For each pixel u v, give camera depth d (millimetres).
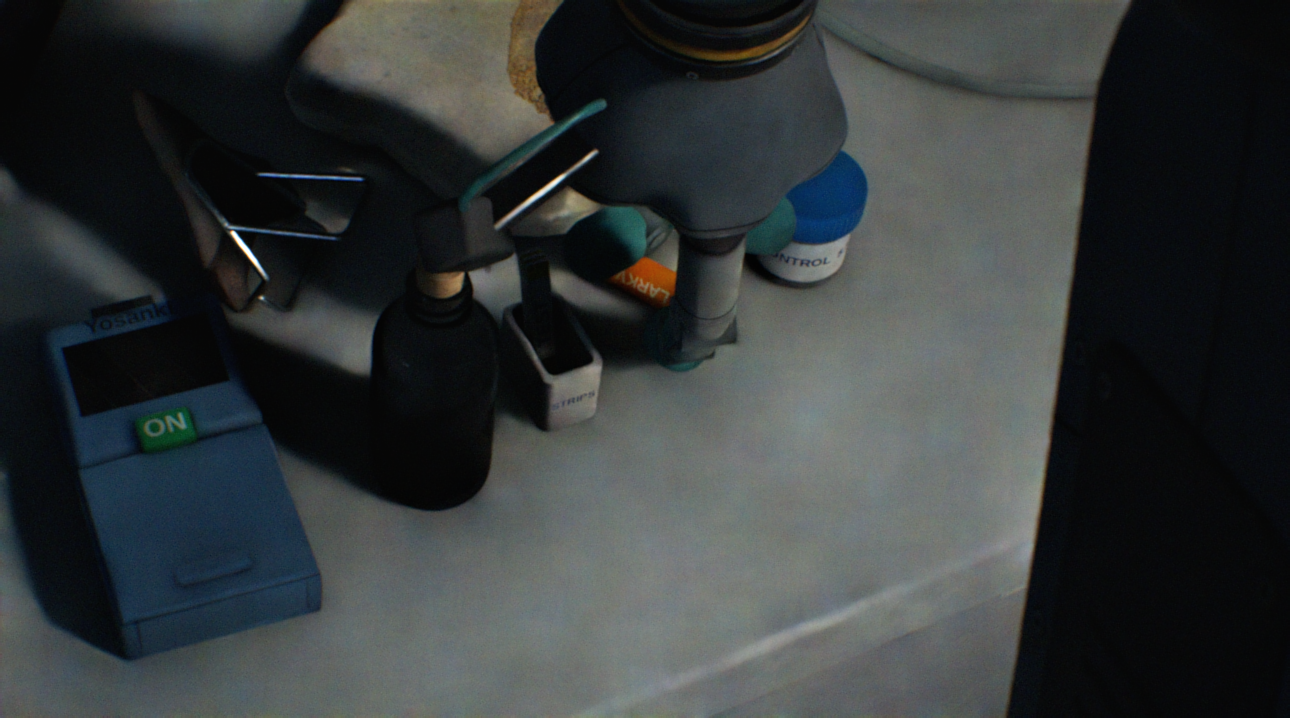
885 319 757
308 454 694
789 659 680
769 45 565
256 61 808
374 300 739
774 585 681
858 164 748
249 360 716
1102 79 255
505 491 693
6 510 667
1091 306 265
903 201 795
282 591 640
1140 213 249
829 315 756
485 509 688
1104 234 259
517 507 690
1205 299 234
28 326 715
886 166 806
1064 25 872
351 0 815
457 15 815
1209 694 239
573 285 752
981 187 805
